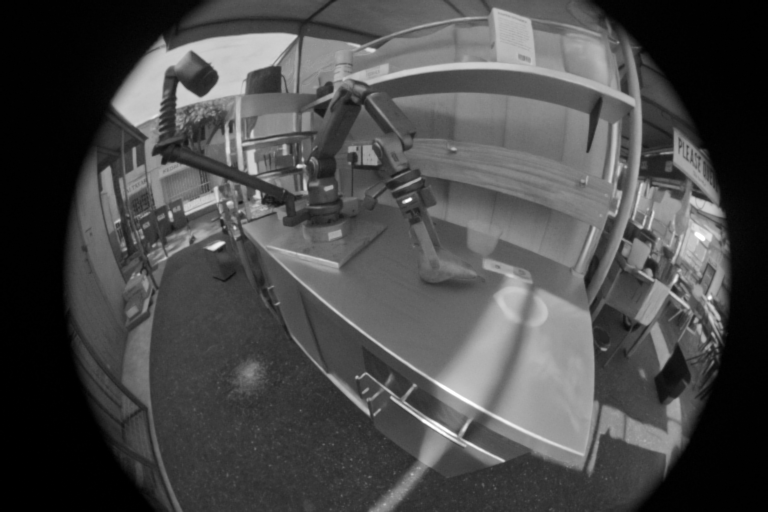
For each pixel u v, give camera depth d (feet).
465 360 0.918
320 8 1.680
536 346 0.957
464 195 2.622
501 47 0.754
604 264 1.520
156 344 2.990
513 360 0.897
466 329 1.088
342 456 2.335
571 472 1.522
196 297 4.981
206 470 1.309
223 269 5.710
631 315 3.118
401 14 2.453
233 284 5.766
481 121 1.962
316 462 2.175
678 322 3.353
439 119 2.242
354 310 1.192
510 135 1.868
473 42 1.351
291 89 3.801
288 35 2.489
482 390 0.776
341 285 1.388
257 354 3.742
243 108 2.115
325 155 1.511
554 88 0.778
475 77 1.091
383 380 1.421
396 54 1.944
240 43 1.835
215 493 1.026
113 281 2.331
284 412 2.808
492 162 1.731
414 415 1.040
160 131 0.326
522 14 1.334
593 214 1.253
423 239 1.175
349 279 1.450
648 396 1.846
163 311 4.093
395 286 1.400
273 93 1.945
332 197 1.742
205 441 1.775
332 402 3.135
